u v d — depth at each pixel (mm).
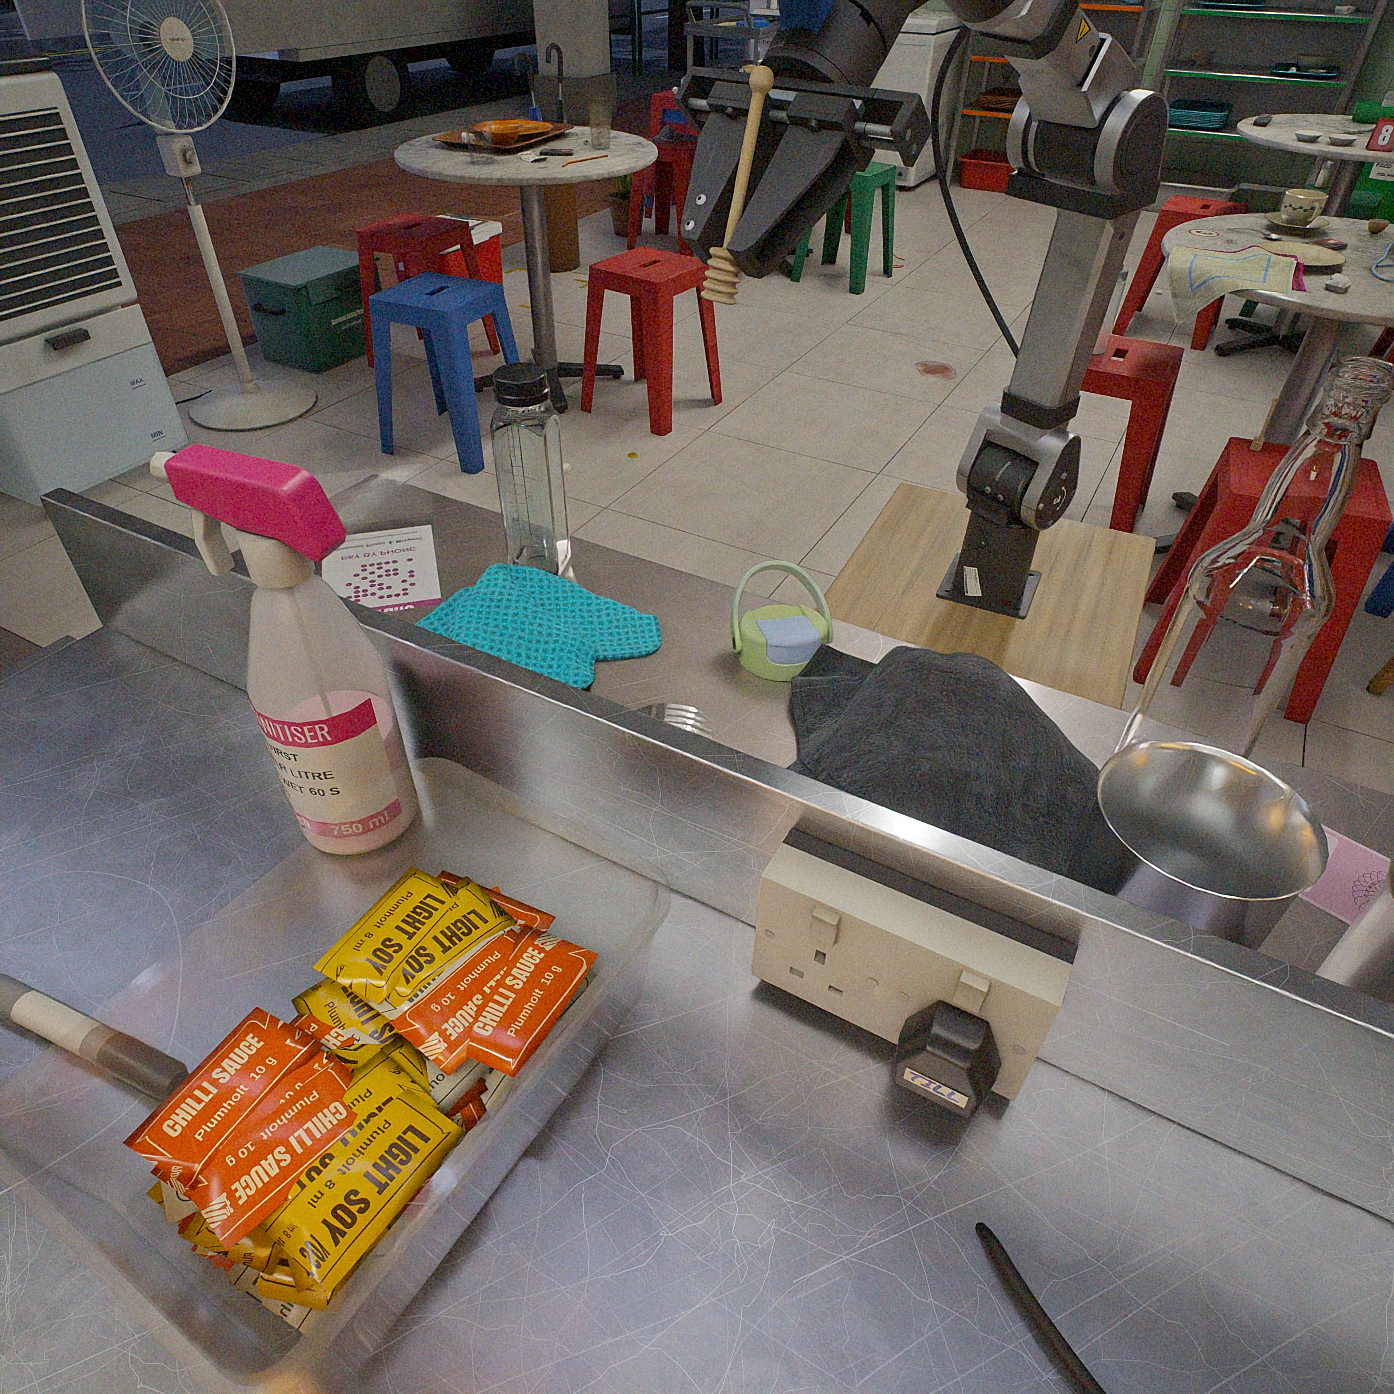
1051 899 425
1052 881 432
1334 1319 403
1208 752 496
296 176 5831
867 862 468
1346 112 5005
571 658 727
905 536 1034
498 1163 450
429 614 773
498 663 552
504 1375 385
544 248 3025
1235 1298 409
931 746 583
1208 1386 385
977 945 431
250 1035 442
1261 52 5032
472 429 2747
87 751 663
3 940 543
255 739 675
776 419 3134
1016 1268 411
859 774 585
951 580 960
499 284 2733
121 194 5406
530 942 484
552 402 3133
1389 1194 424
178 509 2629
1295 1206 438
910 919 442
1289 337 3595
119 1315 400
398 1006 458
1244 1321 402
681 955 540
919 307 4028
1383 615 2285
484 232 3684
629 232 4592
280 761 543
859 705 623
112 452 2621
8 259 2248
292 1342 393
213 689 717
